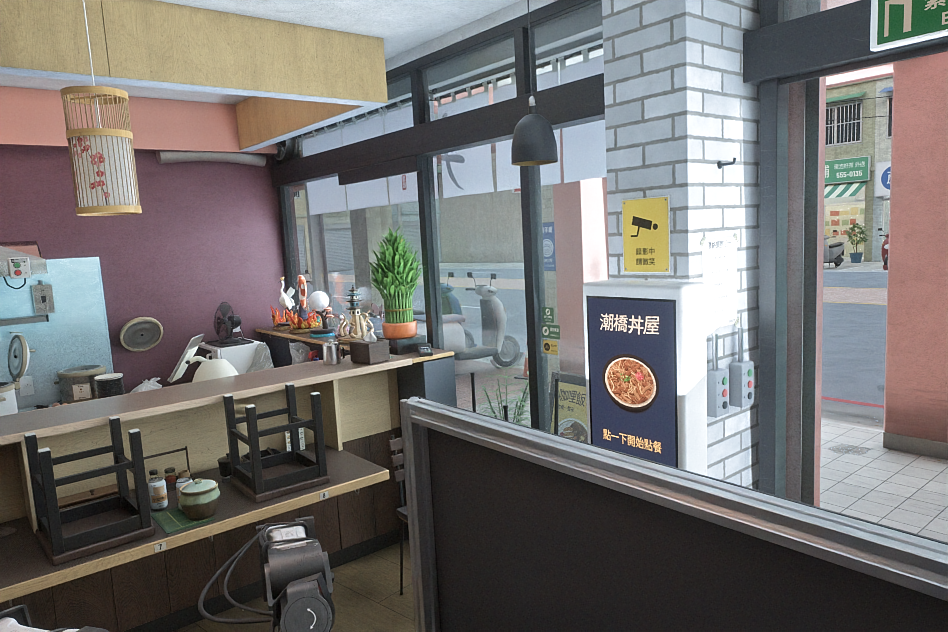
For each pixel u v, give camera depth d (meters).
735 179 2.239
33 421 2.623
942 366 4.667
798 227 2.409
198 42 2.871
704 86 2.088
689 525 0.911
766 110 2.211
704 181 2.123
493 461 1.233
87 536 2.328
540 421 3.259
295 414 3.085
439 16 3.149
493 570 1.275
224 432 3.197
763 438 2.363
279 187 5.214
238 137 4.876
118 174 2.372
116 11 2.667
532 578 1.187
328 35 3.247
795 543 0.753
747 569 0.850
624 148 2.234
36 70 2.511
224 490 2.877
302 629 0.752
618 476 0.959
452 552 1.379
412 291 3.760
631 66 2.173
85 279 4.463
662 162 2.128
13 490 2.675
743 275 2.313
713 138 2.139
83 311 4.469
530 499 1.164
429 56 3.559
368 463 3.123
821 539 0.738
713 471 2.275
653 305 1.977
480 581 1.313
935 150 4.542
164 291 4.784
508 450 1.132
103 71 2.653
